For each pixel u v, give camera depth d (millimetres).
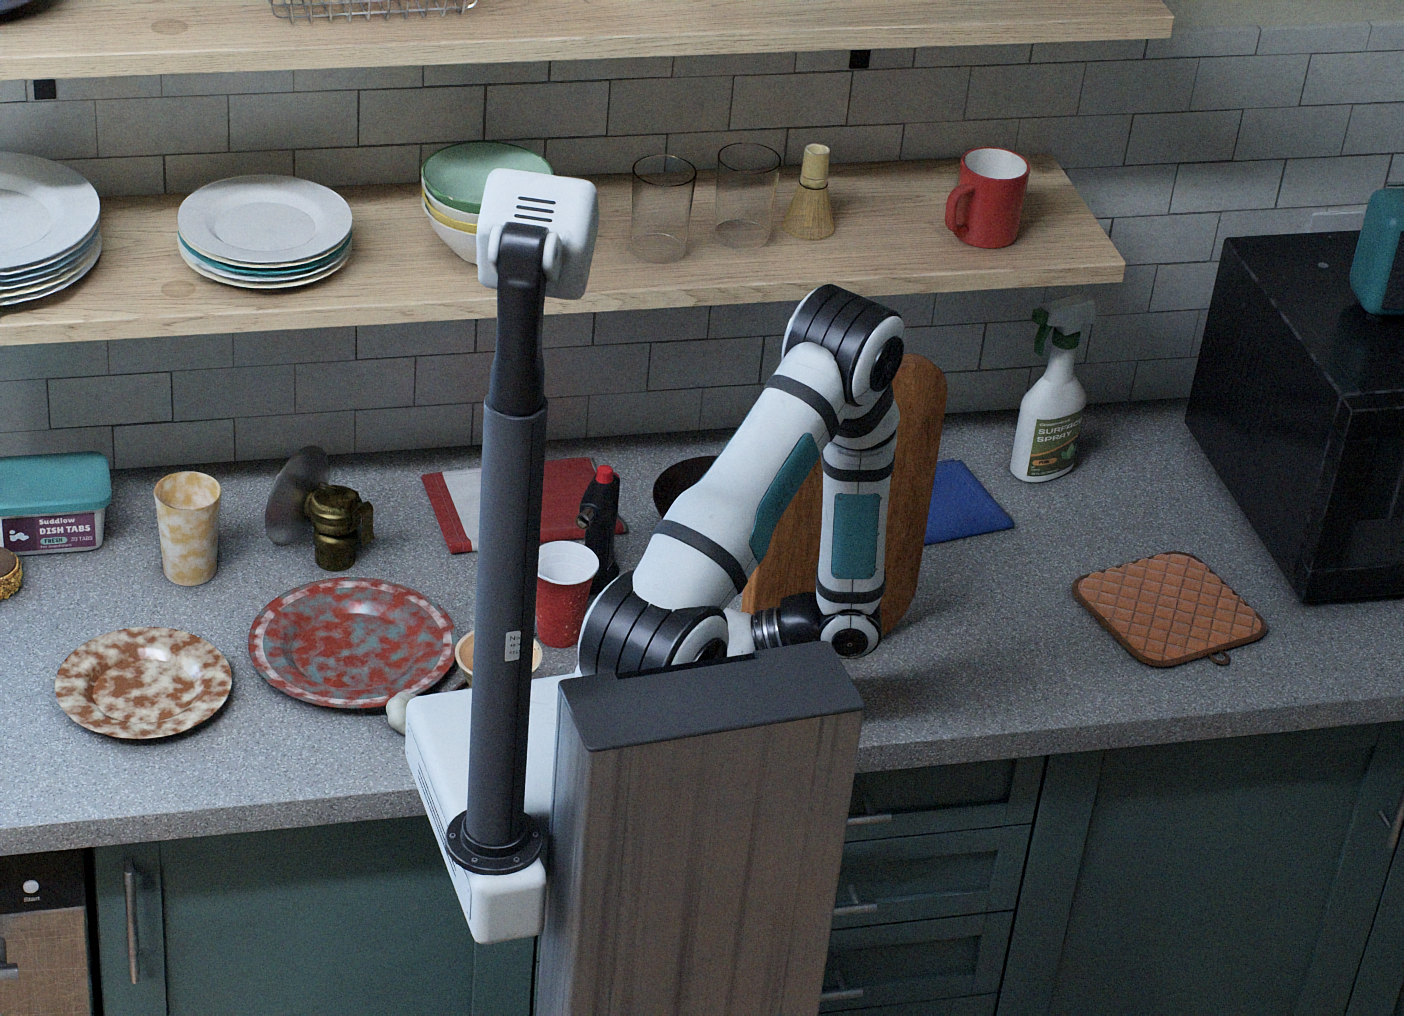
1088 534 3512
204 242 3079
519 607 2374
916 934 3410
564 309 3155
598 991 2601
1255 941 3573
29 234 3063
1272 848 3475
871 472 2845
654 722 2450
